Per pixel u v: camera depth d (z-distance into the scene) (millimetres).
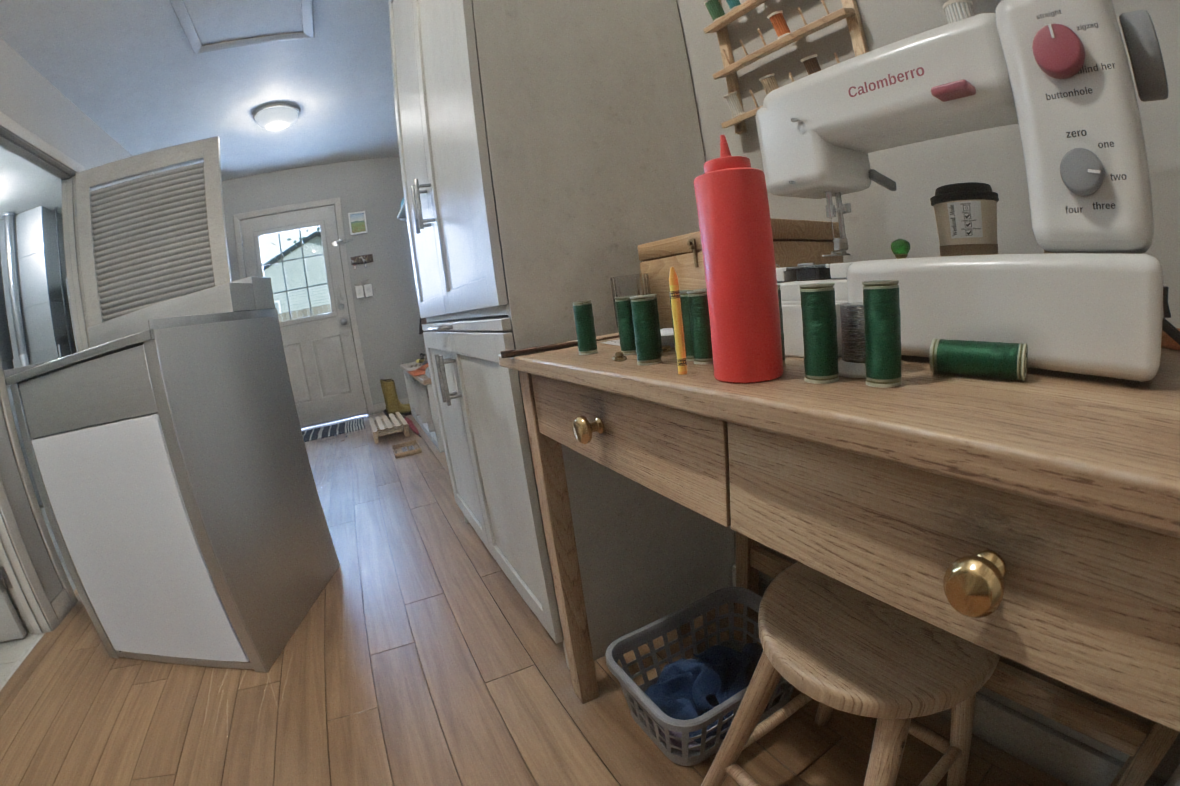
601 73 864
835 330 311
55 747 614
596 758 772
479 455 1294
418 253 1573
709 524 1147
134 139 2189
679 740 688
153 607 974
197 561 956
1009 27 204
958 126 317
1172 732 252
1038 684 467
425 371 2869
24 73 1033
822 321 308
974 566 182
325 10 1730
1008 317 260
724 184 319
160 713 826
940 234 448
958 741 446
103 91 1565
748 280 331
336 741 824
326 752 791
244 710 888
